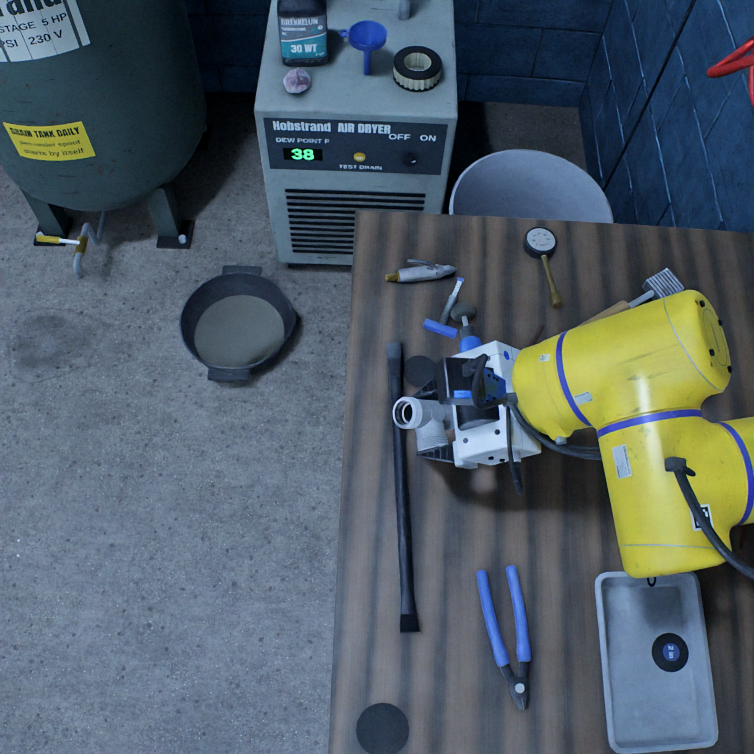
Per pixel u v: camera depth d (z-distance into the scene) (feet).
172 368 6.807
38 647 5.725
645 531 2.156
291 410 6.656
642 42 6.175
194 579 6.002
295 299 7.142
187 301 6.774
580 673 3.052
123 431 6.535
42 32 4.812
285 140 5.592
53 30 4.831
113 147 5.952
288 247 6.842
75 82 5.269
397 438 3.437
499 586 3.207
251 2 7.187
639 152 6.268
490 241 3.976
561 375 2.398
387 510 3.343
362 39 5.268
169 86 5.944
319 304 7.124
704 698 2.936
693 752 2.912
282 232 6.639
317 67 5.504
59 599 5.895
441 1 5.869
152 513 6.228
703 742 2.826
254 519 6.229
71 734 5.452
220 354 6.855
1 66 5.023
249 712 5.574
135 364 6.816
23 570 5.985
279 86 5.411
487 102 8.301
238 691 5.639
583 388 2.358
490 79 7.999
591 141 7.739
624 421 2.240
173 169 6.610
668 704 2.988
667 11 5.602
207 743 5.466
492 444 2.590
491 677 3.043
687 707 2.982
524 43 7.532
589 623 3.143
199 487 6.335
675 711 2.975
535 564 3.250
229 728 5.518
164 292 7.149
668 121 5.615
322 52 5.383
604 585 3.194
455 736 2.940
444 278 3.870
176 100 6.128
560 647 3.098
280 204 6.287
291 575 6.038
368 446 3.471
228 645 5.787
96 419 6.577
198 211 7.566
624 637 3.108
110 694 5.594
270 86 5.410
